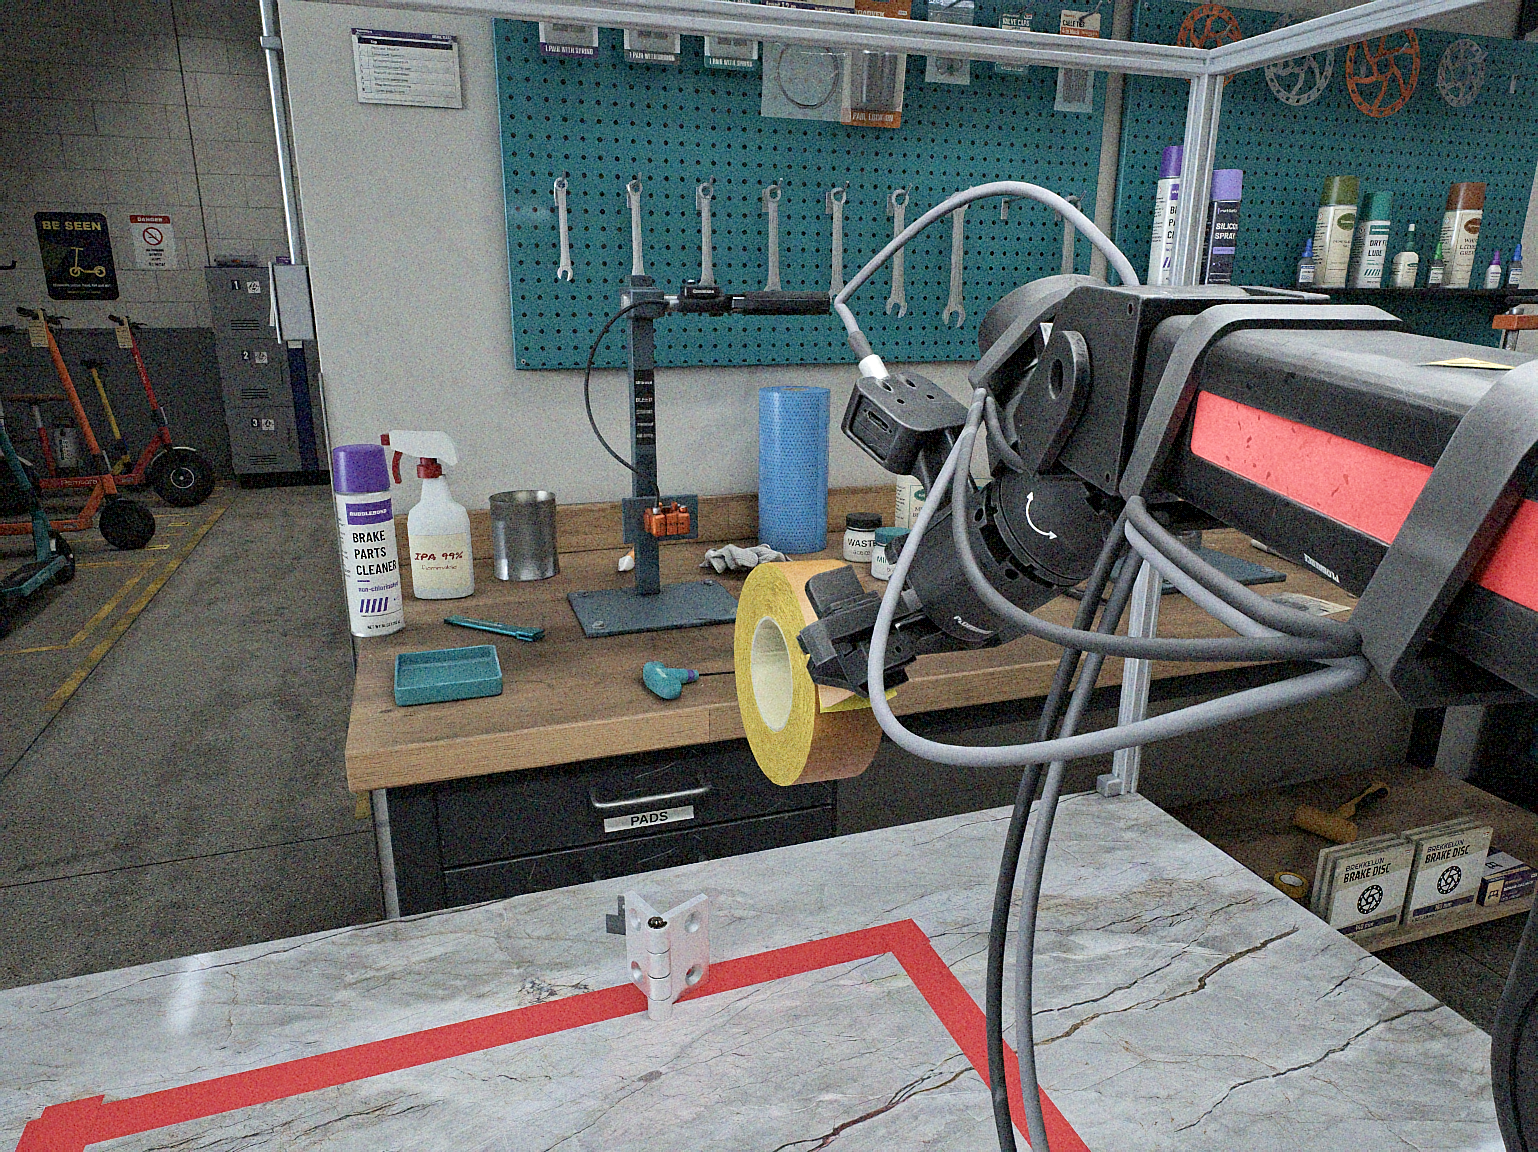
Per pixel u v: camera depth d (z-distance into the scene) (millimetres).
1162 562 249
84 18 6147
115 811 2608
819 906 871
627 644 1232
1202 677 1318
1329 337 237
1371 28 720
